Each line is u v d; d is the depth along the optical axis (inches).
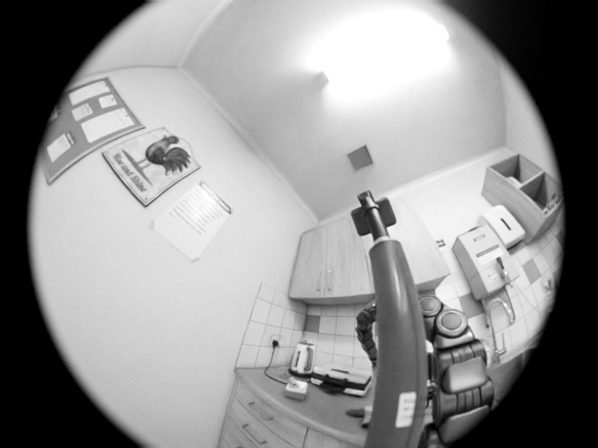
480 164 17.71
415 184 41.38
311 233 49.13
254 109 35.17
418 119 24.12
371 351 11.82
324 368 16.65
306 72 23.66
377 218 7.18
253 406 8.23
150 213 14.21
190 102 23.22
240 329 20.97
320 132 39.02
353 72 20.70
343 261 31.83
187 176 21.91
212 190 26.94
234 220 30.25
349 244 34.20
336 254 34.92
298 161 49.40
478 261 10.36
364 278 24.97
